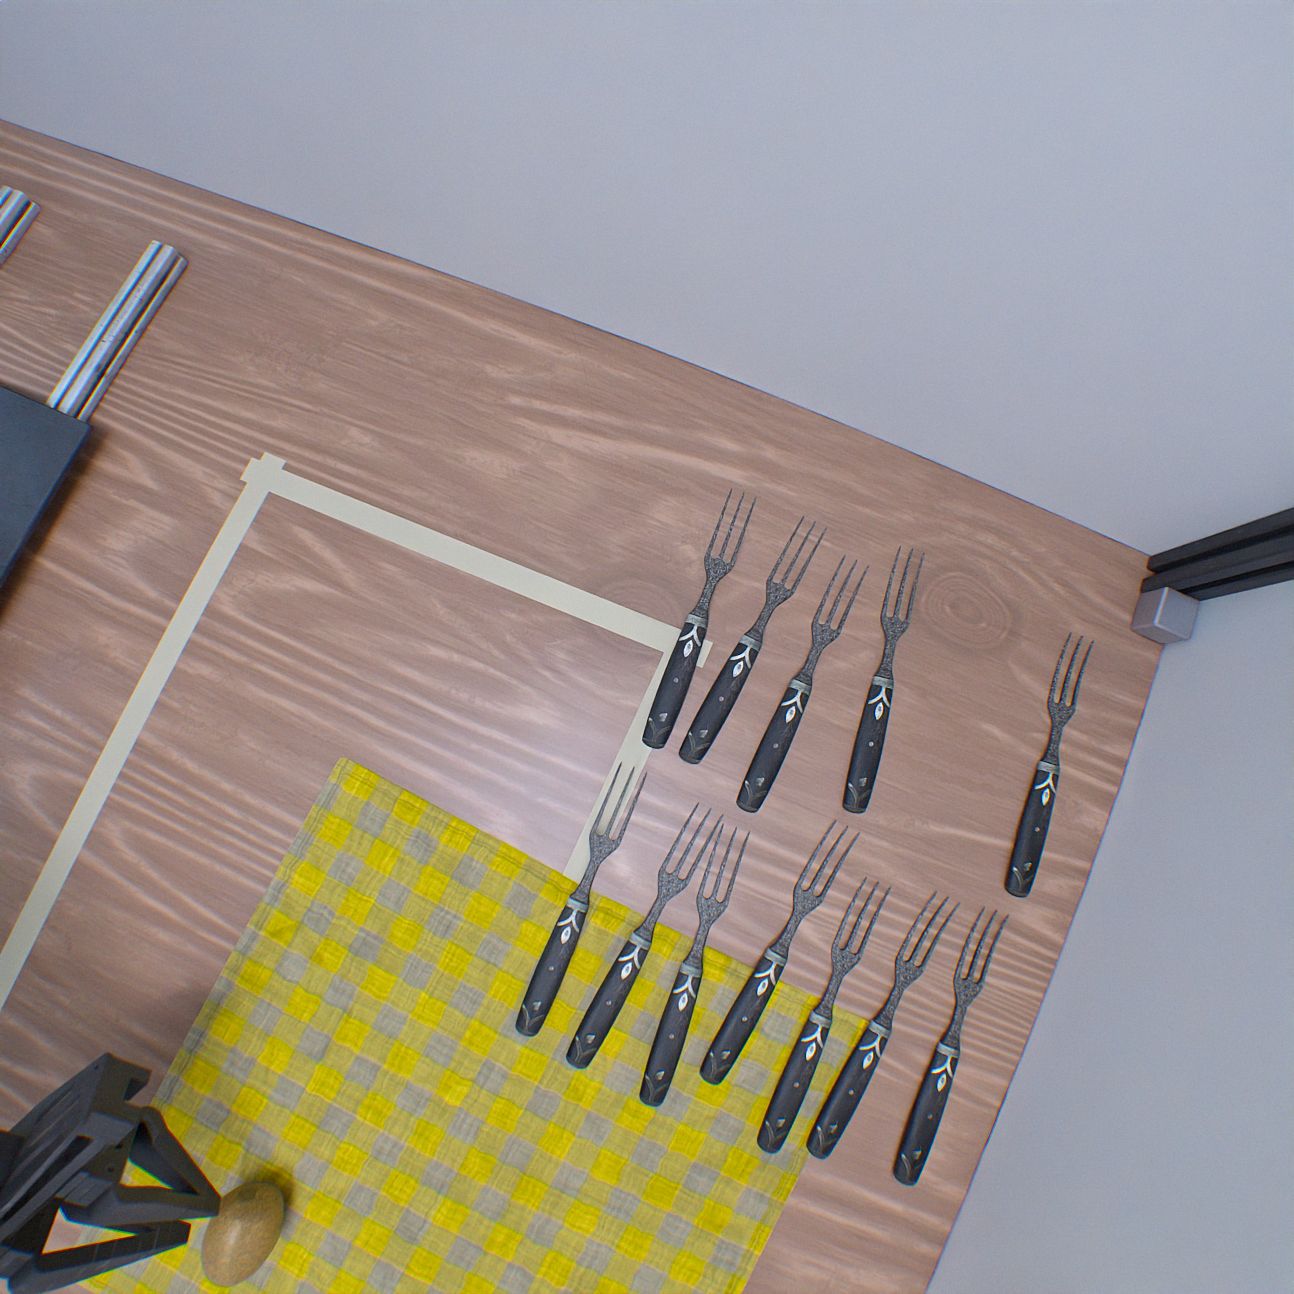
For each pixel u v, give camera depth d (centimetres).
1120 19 18.6
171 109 42.2
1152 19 18.3
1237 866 32.6
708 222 34.3
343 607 45.6
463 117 33.5
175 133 44.8
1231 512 38.2
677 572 46.2
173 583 45.8
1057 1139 35.3
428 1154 39.7
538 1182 39.5
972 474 47.1
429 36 29.3
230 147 44.0
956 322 33.8
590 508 46.9
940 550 46.7
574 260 42.2
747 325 41.6
